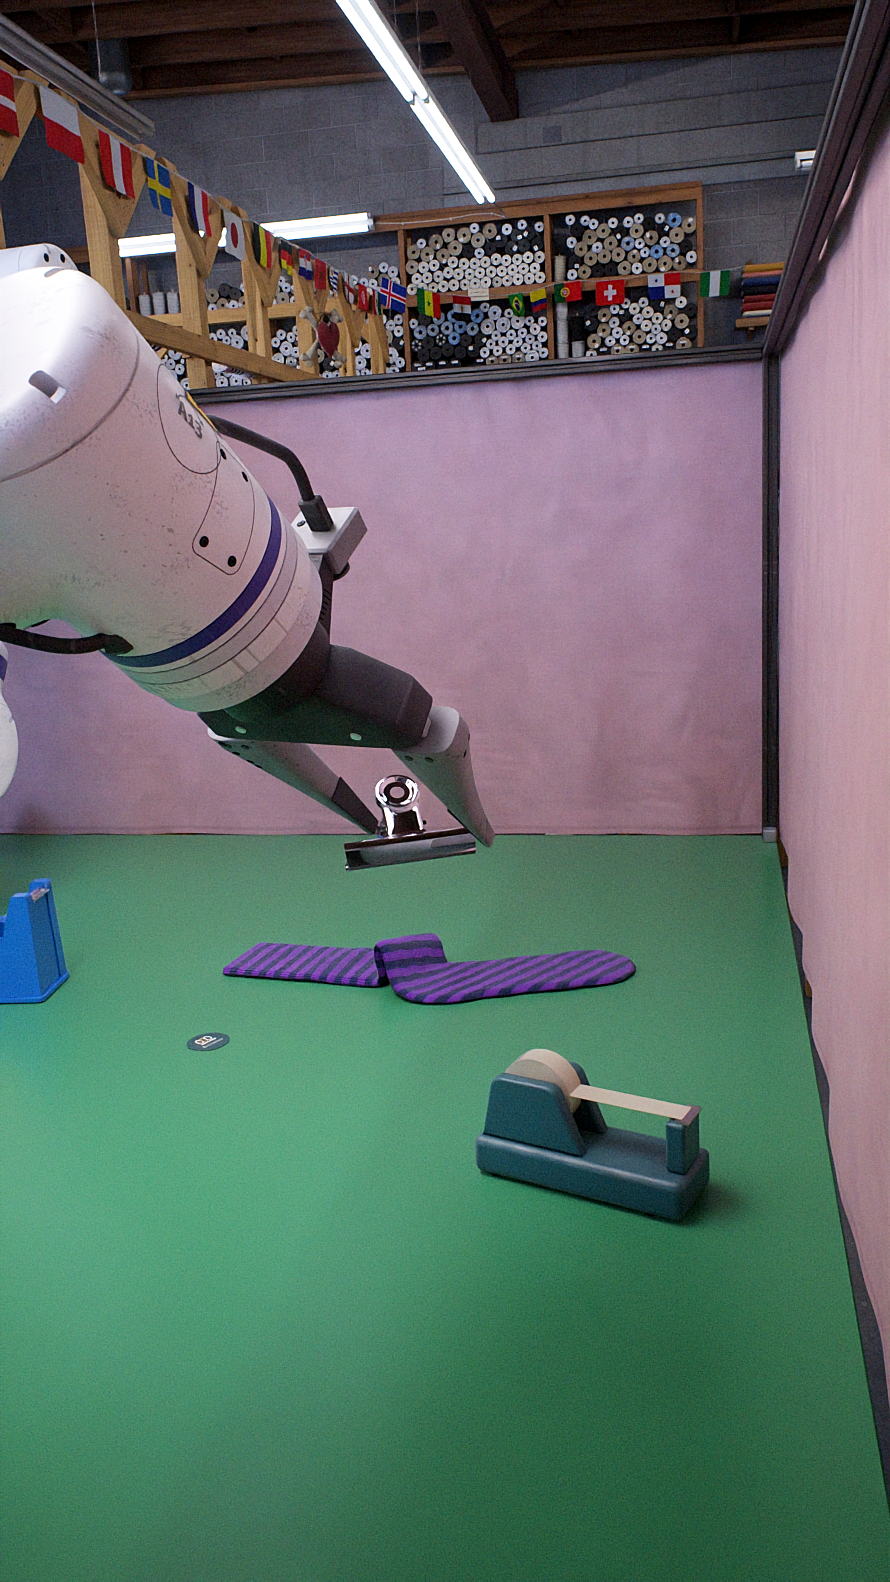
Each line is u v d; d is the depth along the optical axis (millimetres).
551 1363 687
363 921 1466
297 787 705
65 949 1426
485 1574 553
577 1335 709
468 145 9965
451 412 1703
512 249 9627
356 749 1851
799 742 1306
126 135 10451
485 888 1569
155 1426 656
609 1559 557
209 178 10405
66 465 421
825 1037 1012
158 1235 834
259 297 6079
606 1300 739
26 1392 688
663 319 9993
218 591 488
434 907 1504
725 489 1654
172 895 1615
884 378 615
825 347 971
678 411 1640
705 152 9633
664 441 1654
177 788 1932
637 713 1751
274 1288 769
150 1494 610
